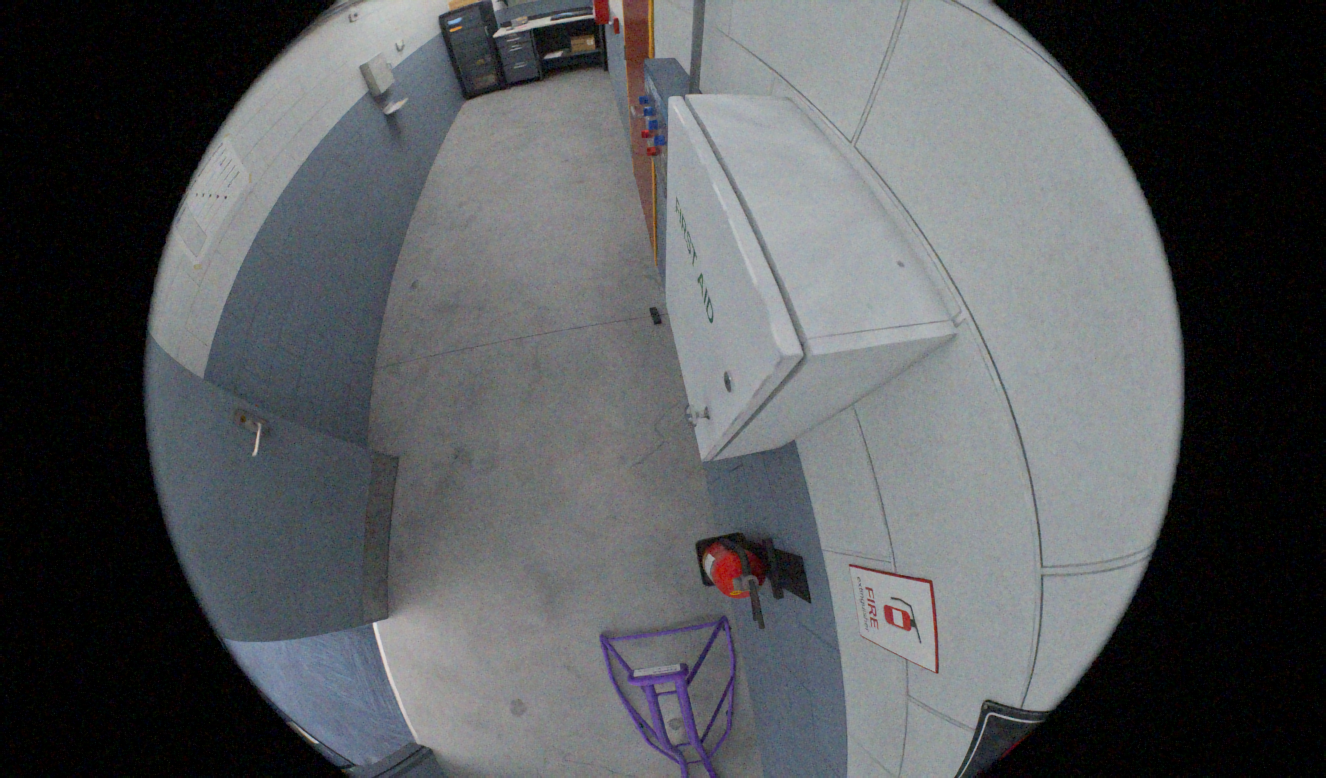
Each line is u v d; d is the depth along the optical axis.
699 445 0.627
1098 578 0.076
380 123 1.788
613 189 2.495
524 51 2.937
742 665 1.386
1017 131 0.105
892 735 0.252
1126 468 0.076
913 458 0.290
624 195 2.466
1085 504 0.106
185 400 0.416
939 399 0.249
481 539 1.605
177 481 0.310
